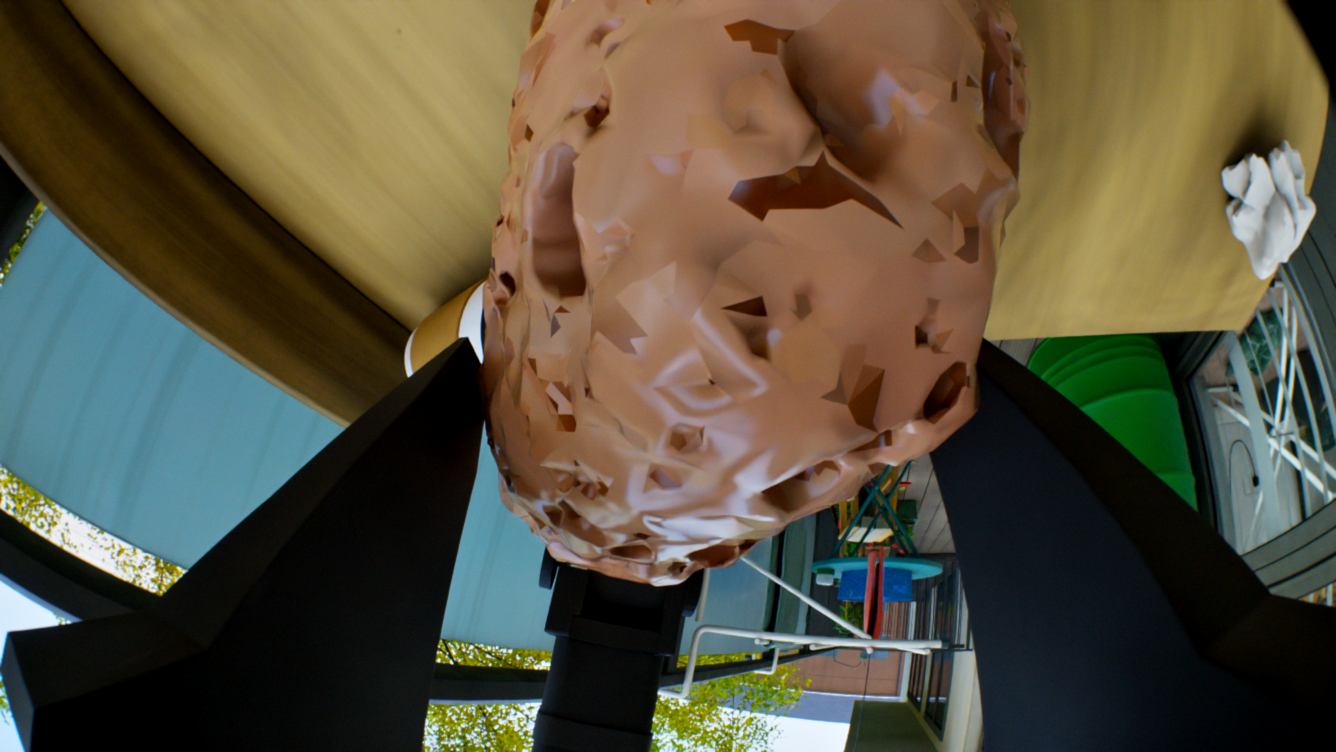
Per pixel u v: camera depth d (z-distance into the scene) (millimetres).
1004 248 127
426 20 97
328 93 119
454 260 198
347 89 118
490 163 146
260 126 130
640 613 207
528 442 52
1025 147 93
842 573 1765
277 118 127
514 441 53
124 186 105
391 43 103
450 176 153
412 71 113
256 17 86
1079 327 144
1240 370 676
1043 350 1254
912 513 2856
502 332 52
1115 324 133
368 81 116
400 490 54
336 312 219
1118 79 59
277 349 188
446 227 179
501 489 68
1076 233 109
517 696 371
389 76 114
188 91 106
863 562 1524
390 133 136
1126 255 104
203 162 141
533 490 57
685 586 208
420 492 58
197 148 137
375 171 153
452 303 182
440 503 62
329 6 88
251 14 84
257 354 178
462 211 169
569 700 178
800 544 908
